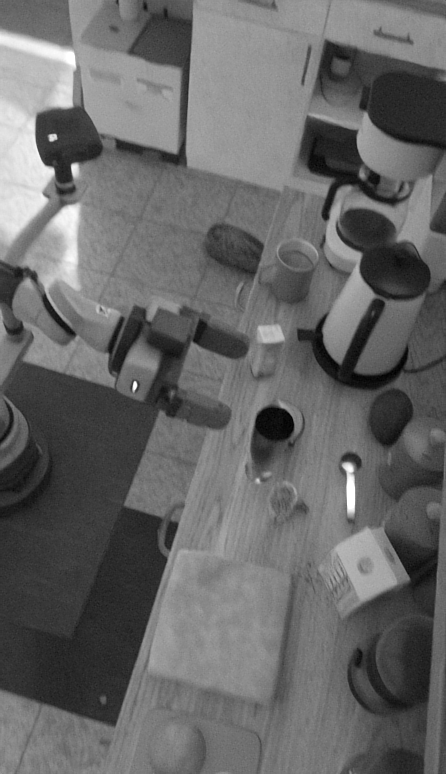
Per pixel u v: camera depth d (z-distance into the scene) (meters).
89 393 1.204
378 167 1.085
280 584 0.906
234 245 2.353
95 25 2.447
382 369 1.103
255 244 2.373
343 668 0.874
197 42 2.251
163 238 2.519
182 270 2.440
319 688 0.857
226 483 1.002
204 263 2.472
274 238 1.310
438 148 1.011
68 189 1.022
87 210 2.553
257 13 2.118
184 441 2.045
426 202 1.224
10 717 1.577
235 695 0.823
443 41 2.045
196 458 2.018
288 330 1.184
